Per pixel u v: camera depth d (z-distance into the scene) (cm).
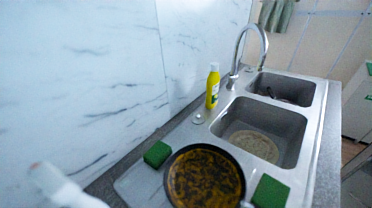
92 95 39.2
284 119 74.5
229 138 79.8
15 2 24.2
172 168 48.2
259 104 79.1
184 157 51.9
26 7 25.3
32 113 31.0
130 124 53.3
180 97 71.8
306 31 164.6
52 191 20.9
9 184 32.4
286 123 74.8
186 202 41.6
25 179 34.4
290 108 71.7
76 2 30.0
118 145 52.5
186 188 44.6
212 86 66.0
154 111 60.8
